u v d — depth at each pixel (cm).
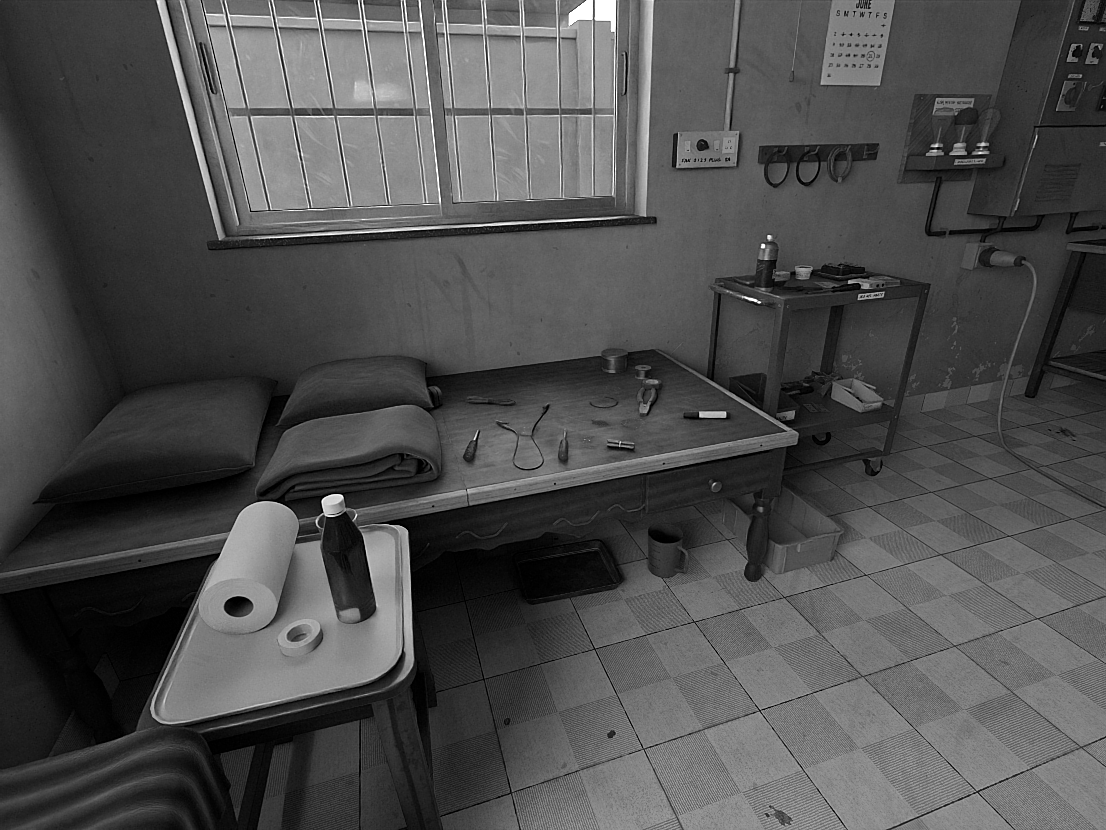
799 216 225.7
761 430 156.5
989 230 249.8
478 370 209.5
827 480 231.1
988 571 178.3
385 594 99.4
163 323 172.9
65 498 121.7
